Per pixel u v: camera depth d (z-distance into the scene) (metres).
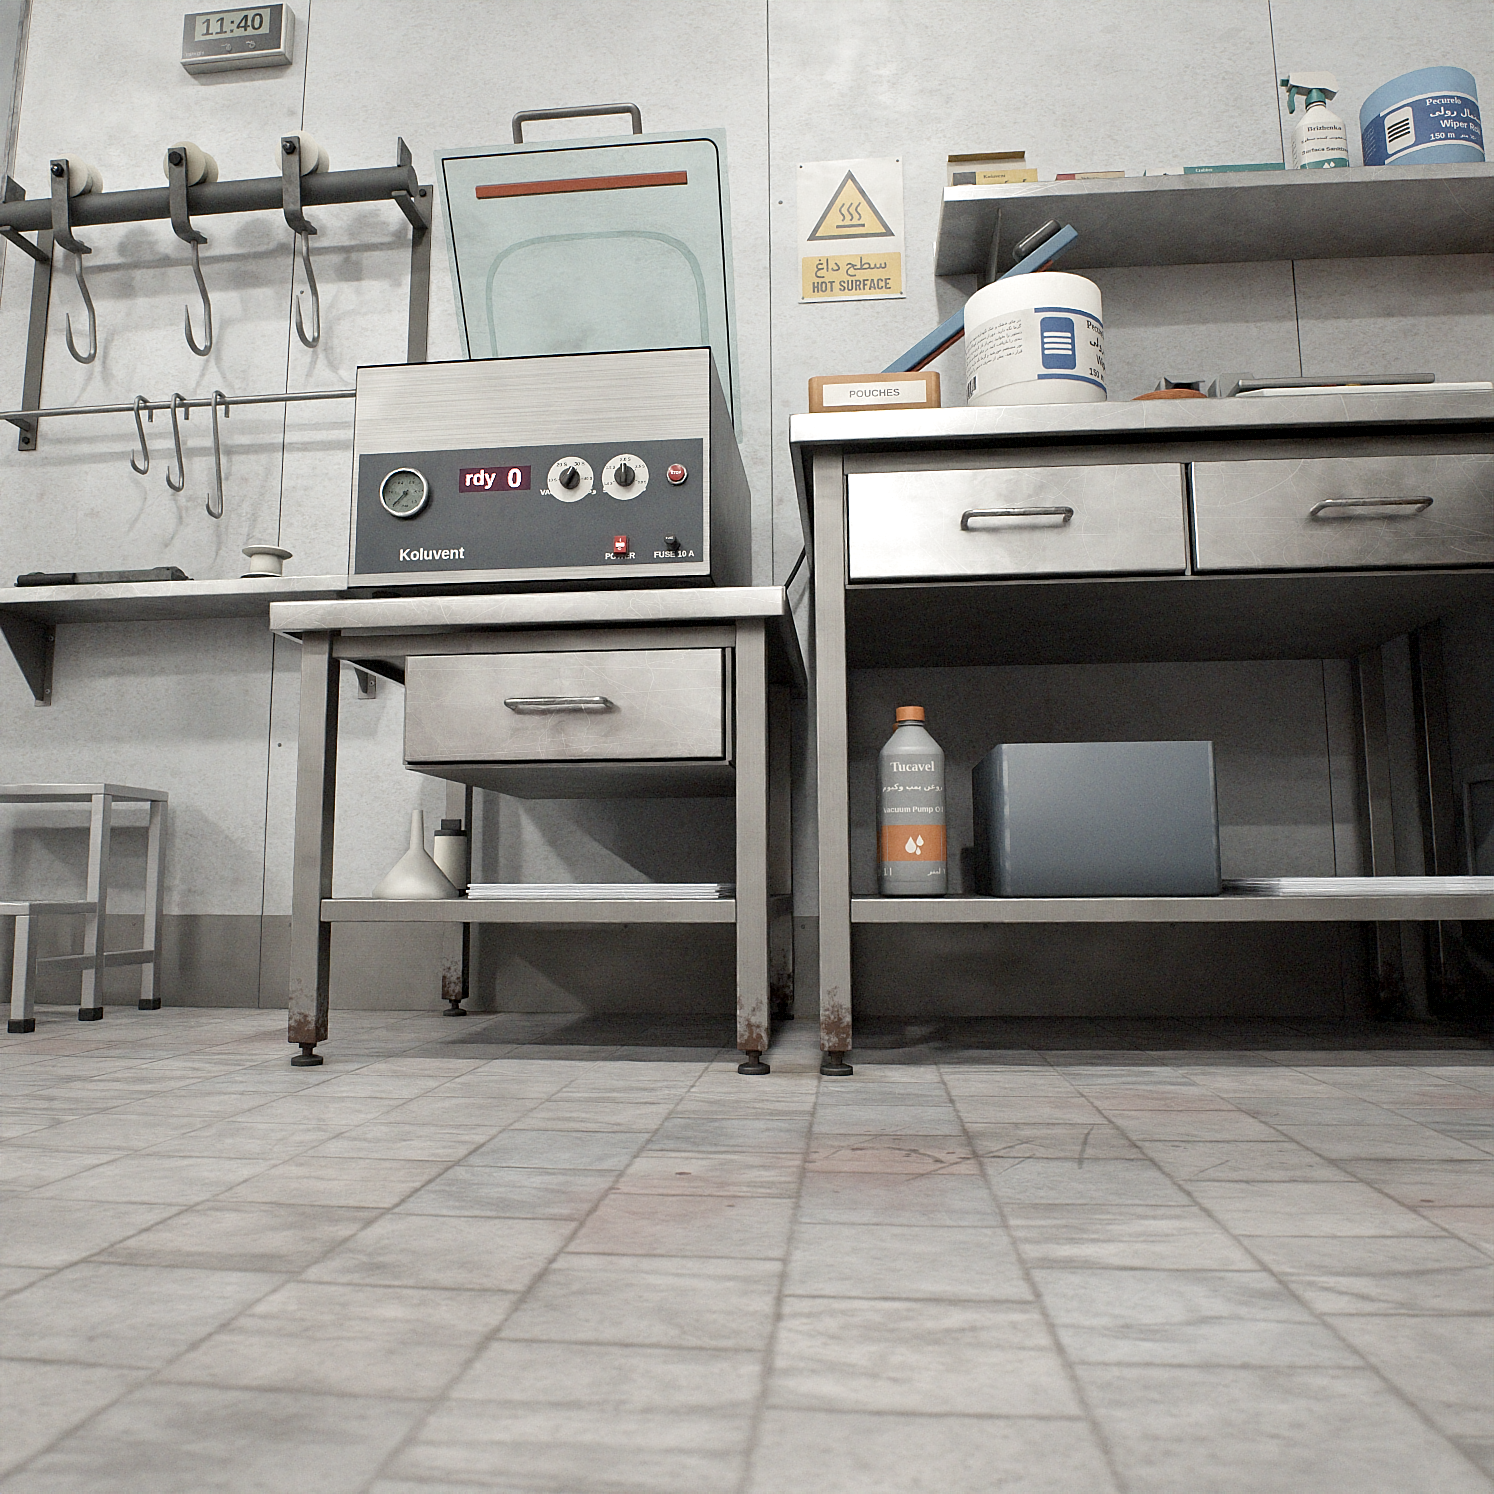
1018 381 1.554
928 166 2.300
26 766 2.358
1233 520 1.479
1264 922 2.064
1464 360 2.142
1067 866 1.505
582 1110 1.246
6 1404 0.528
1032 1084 1.391
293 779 2.292
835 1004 1.472
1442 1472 0.462
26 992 1.856
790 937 2.071
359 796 2.273
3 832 2.346
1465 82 1.977
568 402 1.590
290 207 2.271
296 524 2.355
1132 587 1.535
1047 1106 1.254
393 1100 1.300
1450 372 2.142
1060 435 1.553
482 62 2.435
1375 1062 1.519
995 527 1.511
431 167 2.418
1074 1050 1.666
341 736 2.292
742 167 2.342
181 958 2.272
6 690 2.383
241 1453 0.487
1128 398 2.202
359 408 1.622
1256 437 1.556
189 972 2.267
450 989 2.125
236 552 2.362
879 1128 1.150
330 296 2.408
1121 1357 0.587
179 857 2.299
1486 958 2.015
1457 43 2.214
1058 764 1.521
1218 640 1.876
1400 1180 0.922
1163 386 2.144
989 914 1.467
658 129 2.372
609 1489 0.461
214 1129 1.140
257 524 2.364
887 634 1.828
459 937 2.135
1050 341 1.547
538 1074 1.480
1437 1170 0.951
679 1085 1.399
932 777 1.545
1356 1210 0.841
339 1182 0.941
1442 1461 0.471
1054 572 1.497
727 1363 0.585
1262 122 2.237
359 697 2.293
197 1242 0.779
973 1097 1.311
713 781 1.786
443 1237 0.796
